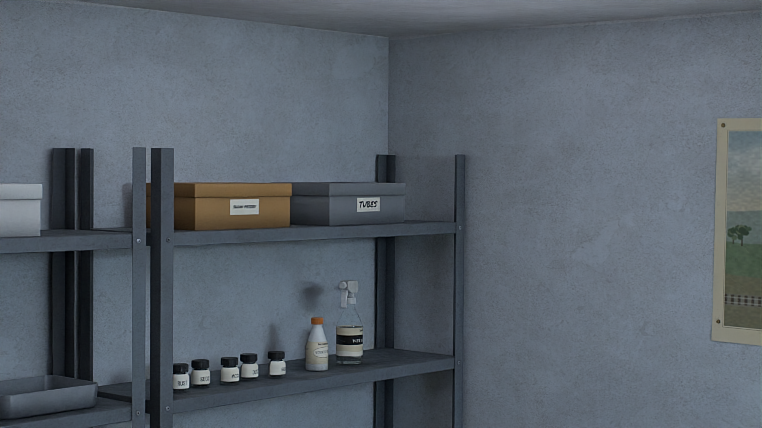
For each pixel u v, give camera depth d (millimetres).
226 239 3111
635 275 3429
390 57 3941
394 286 3914
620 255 3456
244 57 3534
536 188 3619
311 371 3454
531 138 3627
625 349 3451
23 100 3048
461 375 3754
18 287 3051
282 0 3105
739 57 3237
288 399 3683
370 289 3914
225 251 3502
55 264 3102
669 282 3367
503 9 3242
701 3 3095
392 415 3925
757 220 3211
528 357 3645
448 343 3820
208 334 3467
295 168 3680
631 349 3440
